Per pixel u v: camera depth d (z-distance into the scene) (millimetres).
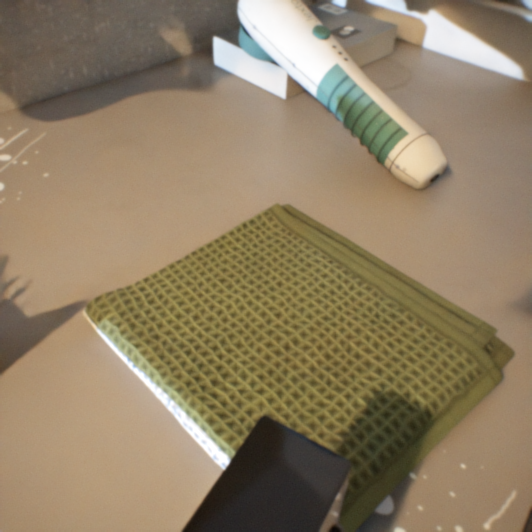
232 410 277
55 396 308
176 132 522
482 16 621
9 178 457
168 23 620
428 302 345
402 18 686
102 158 485
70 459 282
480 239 420
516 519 269
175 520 262
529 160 503
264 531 130
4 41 512
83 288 369
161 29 617
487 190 467
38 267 382
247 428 270
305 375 297
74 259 390
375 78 620
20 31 517
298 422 276
